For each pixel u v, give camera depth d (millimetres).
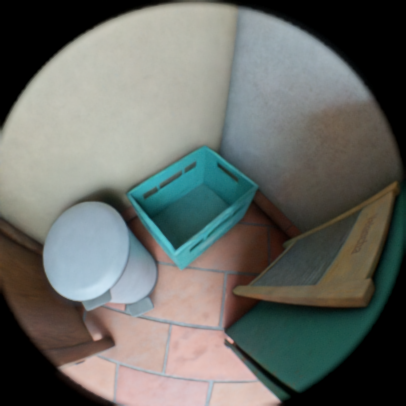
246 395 424
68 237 339
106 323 567
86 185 504
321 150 424
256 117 556
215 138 754
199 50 378
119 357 501
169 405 401
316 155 448
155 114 482
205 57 408
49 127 299
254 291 459
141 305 578
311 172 497
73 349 307
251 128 607
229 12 291
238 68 472
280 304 421
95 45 225
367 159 309
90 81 289
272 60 363
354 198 398
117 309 603
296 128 455
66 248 327
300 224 662
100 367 465
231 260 711
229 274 683
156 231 513
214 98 566
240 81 505
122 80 338
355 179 369
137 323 579
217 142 786
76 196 503
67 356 264
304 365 138
